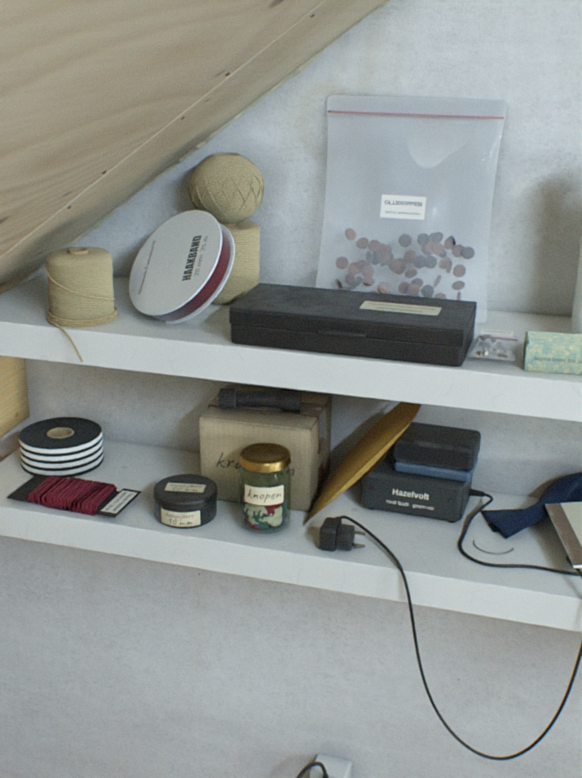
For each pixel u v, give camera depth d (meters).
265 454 1.415
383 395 1.269
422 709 1.747
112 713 1.956
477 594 1.330
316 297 1.339
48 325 1.380
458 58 1.362
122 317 1.417
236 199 1.414
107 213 1.567
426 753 1.777
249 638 1.800
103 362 1.369
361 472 1.413
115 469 1.628
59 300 1.368
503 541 1.424
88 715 1.976
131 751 1.977
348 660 1.756
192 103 1.124
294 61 1.334
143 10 0.659
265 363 1.301
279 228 1.517
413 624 1.352
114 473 1.614
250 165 1.430
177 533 1.437
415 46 1.372
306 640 1.766
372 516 1.489
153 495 1.469
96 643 1.906
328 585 1.391
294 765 1.872
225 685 1.853
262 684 1.827
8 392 1.690
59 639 1.929
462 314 1.273
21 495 1.517
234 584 1.768
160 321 1.401
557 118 1.353
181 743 1.933
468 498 1.514
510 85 1.355
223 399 1.498
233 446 1.490
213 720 1.890
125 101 0.886
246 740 1.884
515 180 1.396
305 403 1.536
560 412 1.212
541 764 1.717
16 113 0.694
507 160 1.390
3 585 1.921
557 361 1.214
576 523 1.383
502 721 1.709
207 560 1.434
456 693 1.716
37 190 1.012
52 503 1.495
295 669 1.795
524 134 1.371
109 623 1.880
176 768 1.959
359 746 1.814
